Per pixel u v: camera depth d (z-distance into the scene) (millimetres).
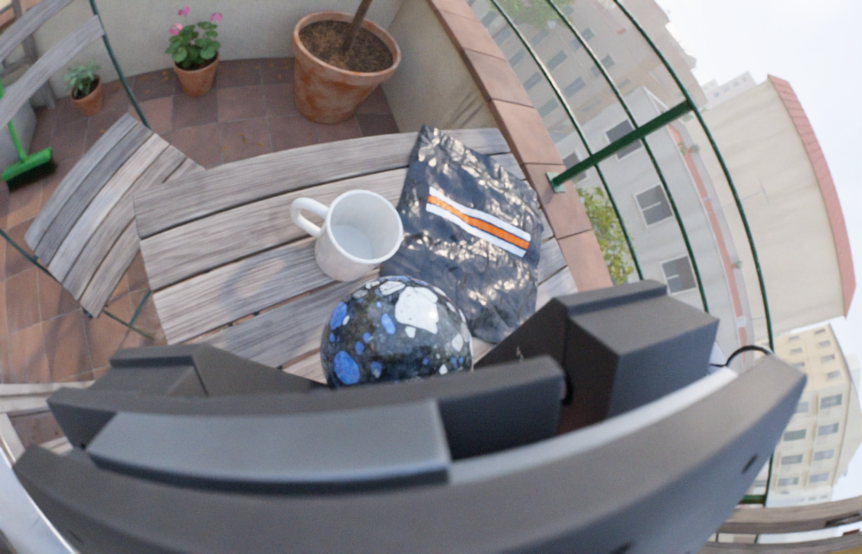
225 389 52
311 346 307
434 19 1000
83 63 529
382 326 104
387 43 1059
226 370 54
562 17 703
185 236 264
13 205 430
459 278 415
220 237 284
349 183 377
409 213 402
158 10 589
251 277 293
